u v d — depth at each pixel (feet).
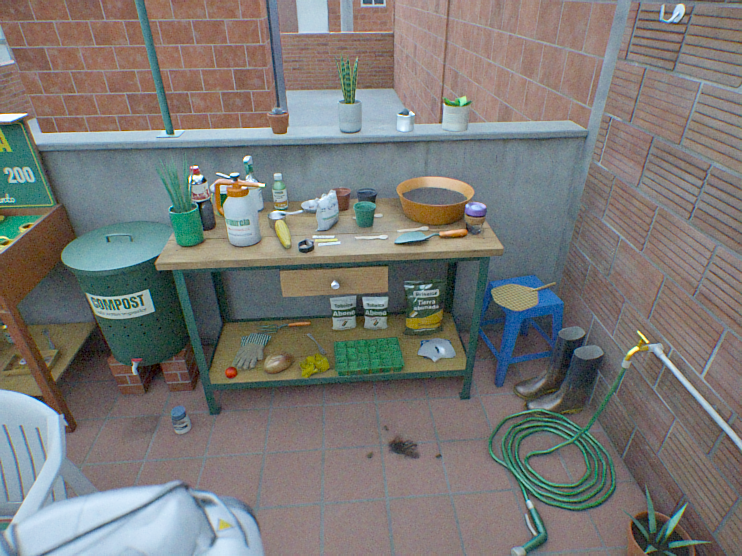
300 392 7.857
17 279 6.091
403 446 6.924
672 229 5.496
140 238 6.837
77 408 7.581
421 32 20.493
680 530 5.342
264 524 5.934
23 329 6.162
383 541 5.745
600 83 6.854
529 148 7.359
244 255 5.951
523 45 9.627
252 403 7.653
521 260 8.469
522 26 9.634
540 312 7.448
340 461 6.715
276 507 6.131
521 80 9.809
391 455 6.798
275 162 7.172
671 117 5.431
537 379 7.746
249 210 5.920
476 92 12.951
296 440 7.028
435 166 7.404
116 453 6.848
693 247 5.180
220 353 7.801
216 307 8.509
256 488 6.358
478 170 7.495
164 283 6.811
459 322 9.129
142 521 1.636
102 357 8.620
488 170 7.506
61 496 4.562
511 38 10.253
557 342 7.316
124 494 1.719
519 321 7.417
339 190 7.177
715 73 4.774
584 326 7.606
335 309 8.057
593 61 7.067
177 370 7.613
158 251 6.542
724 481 4.895
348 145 7.119
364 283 6.308
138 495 1.717
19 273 6.134
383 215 6.959
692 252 5.198
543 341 8.949
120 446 6.951
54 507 1.668
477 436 7.074
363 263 6.186
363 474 6.535
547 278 8.726
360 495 6.267
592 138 7.126
